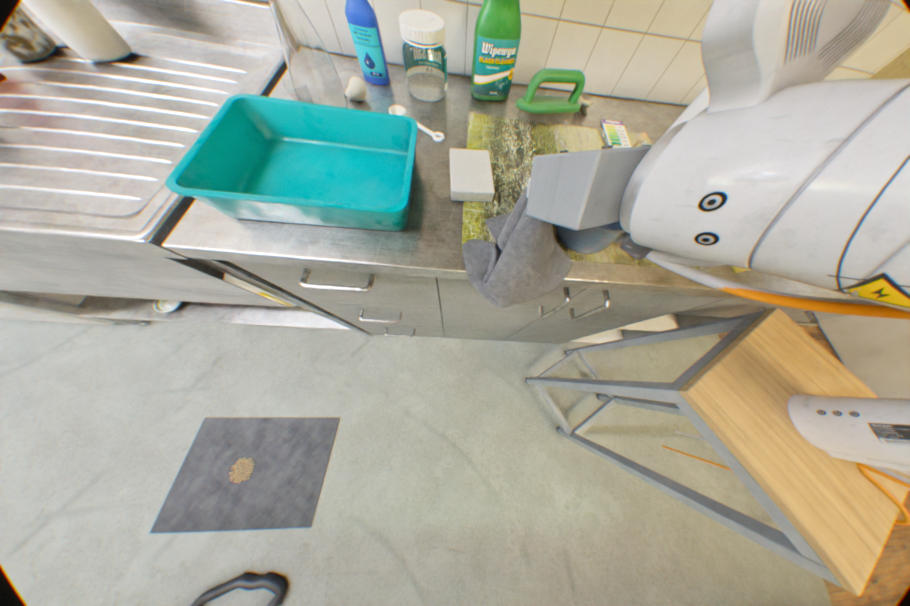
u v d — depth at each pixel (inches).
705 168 3.57
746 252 3.58
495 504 36.38
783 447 13.61
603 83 21.97
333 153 15.61
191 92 17.11
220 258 12.85
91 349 39.72
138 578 29.96
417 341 45.58
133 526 31.81
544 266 11.84
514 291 12.13
